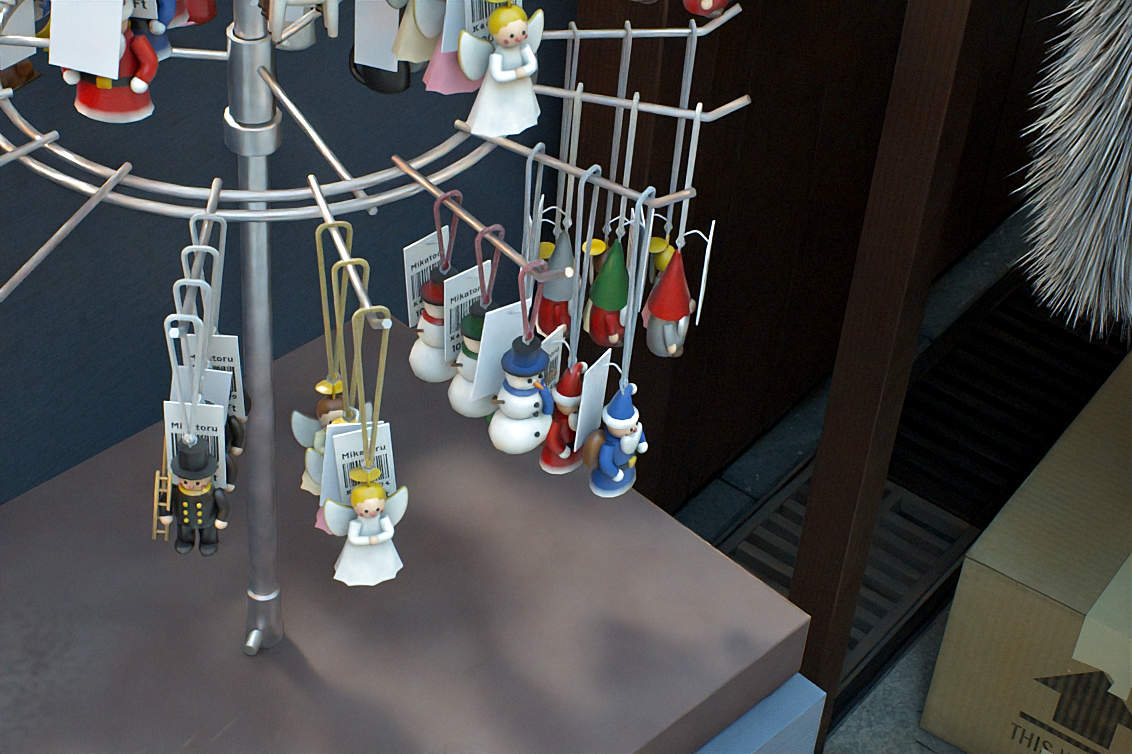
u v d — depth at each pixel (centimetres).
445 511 106.0
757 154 168.3
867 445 148.7
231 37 78.0
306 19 81.2
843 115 178.7
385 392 112.4
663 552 104.9
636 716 96.8
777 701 103.4
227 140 80.8
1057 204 103.3
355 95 134.5
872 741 175.6
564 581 102.9
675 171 85.2
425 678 97.6
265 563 95.2
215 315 72.4
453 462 108.7
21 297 117.6
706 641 100.6
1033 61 210.8
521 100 63.5
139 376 129.6
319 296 141.5
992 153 213.3
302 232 136.6
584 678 98.3
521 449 73.1
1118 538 167.0
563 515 106.4
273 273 136.1
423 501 106.4
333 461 72.4
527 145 154.2
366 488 71.5
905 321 142.5
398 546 103.9
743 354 184.5
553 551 104.4
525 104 63.7
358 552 72.6
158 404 132.6
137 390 130.1
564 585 102.7
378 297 147.3
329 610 100.3
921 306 143.8
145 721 94.5
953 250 217.0
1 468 122.7
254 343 87.1
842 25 170.3
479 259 70.9
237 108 79.7
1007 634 165.7
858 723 177.0
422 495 106.7
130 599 100.0
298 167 133.1
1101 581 163.1
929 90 131.0
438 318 74.5
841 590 158.1
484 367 72.3
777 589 188.1
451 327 73.7
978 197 215.9
